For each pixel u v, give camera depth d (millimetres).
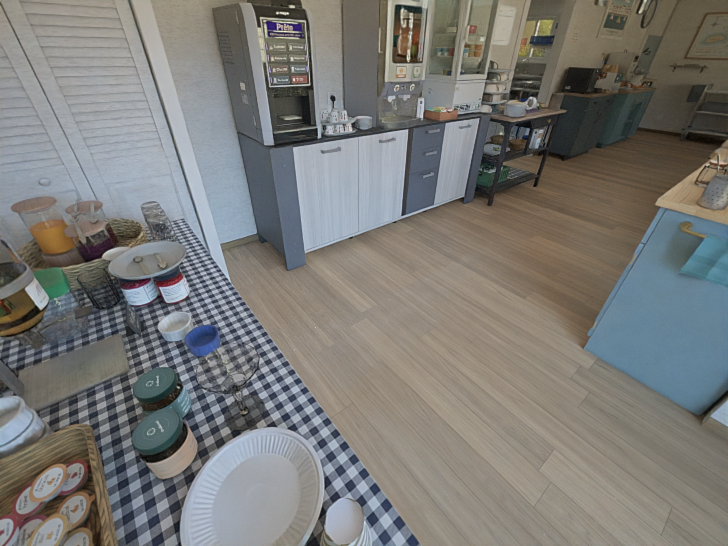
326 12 2236
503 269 2416
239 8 1555
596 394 1546
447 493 1187
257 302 2048
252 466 565
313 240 2385
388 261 2475
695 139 6343
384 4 1970
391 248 2637
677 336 1421
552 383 1592
